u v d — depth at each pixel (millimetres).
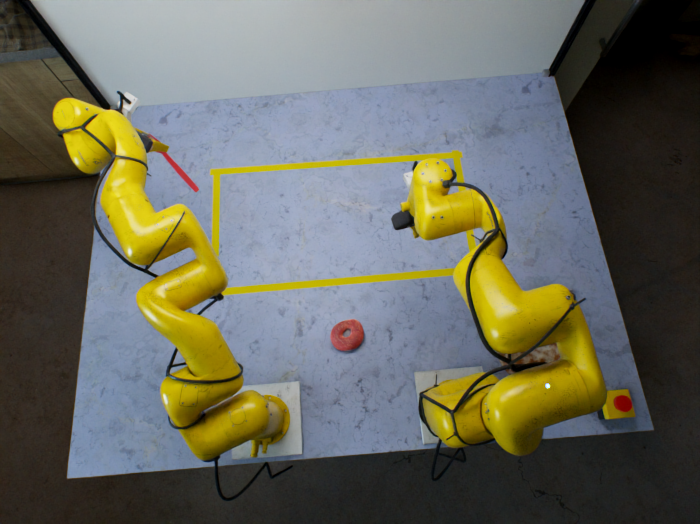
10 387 2039
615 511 1813
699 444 1883
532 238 1405
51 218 2307
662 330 2038
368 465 1893
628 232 2194
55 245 2257
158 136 1565
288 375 1292
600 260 1376
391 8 1312
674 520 1797
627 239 2183
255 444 1190
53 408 2004
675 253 2153
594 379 669
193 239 894
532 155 1500
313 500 1857
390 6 1306
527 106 1562
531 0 1323
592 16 1561
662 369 1984
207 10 1272
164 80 1503
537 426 670
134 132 961
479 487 1855
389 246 1410
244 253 1416
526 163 1491
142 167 941
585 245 1393
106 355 1325
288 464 1903
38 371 2058
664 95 2441
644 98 2438
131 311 1366
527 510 1823
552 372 685
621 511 1812
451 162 1500
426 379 1265
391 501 1847
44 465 1929
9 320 2139
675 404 1936
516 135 1526
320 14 1312
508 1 1320
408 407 1255
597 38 1657
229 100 1606
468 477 1868
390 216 1443
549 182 1466
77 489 1895
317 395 1272
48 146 2019
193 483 1890
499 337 671
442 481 1866
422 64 1526
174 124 1579
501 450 1897
